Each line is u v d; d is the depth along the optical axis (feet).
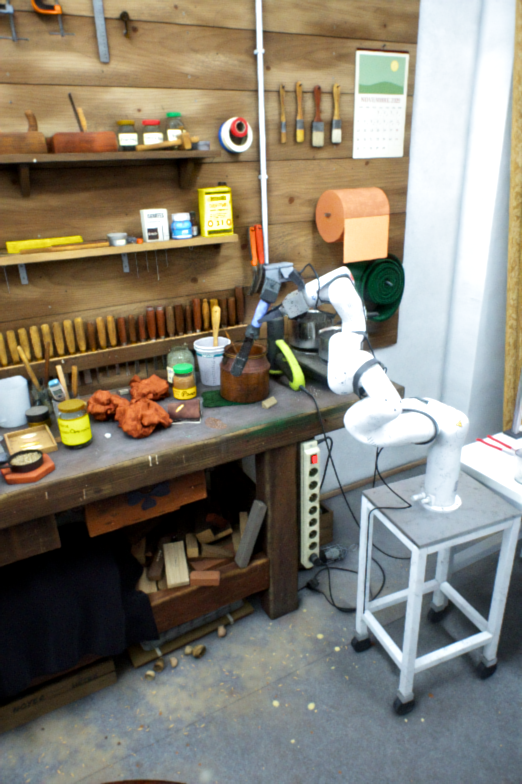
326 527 8.312
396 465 10.225
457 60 7.910
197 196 6.672
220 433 5.690
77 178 5.971
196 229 6.584
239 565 6.487
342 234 7.076
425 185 8.381
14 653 5.266
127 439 5.624
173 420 5.961
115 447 5.472
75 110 5.429
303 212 7.444
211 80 6.307
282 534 6.618
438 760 5.356
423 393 9.924
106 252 5.979
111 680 6.237
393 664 6.388
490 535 8.494
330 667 6.378
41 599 5.503
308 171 7.276
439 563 6.590
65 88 5.643
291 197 7.283
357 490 9.768
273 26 6.440
